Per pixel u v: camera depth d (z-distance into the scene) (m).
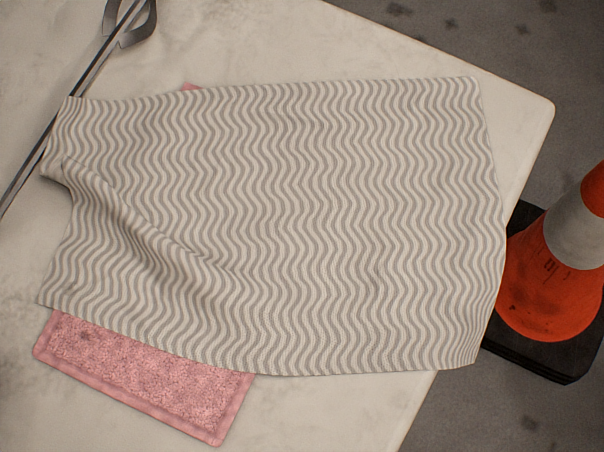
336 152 0.769
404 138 0.780
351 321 0.708
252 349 0.694
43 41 0.836
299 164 0.765
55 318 0.707
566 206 1.160
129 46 0.830
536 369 1.421
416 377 0.688
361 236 0.739
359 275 0.725
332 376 0.689
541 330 1.376
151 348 0.696
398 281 0.722
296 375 0.688
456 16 1.759
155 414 0.673
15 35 0.841
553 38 1.736
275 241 0.734
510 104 0.797
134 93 0.807
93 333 0.702
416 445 1.387
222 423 0.669
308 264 0.725
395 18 1.757
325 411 0.677
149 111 0.794
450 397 1.421
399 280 0.722
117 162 0.772
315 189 0.754
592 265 1.200
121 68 0.819
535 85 1.685
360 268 0.727
